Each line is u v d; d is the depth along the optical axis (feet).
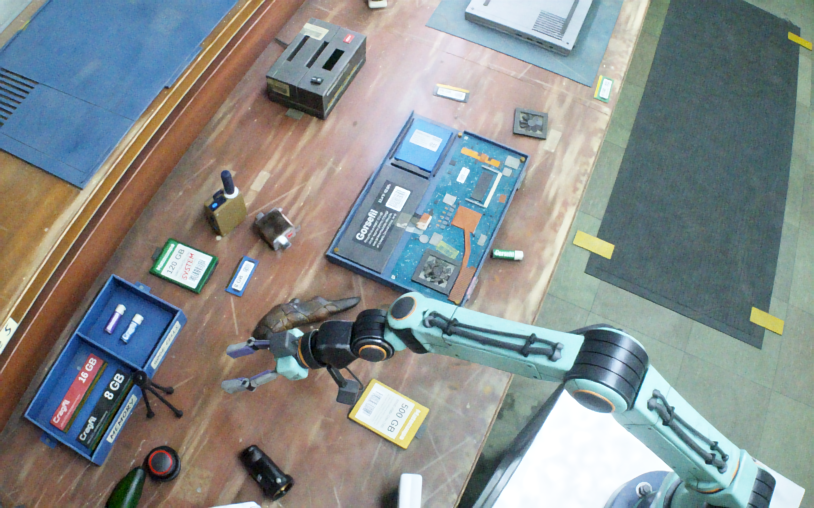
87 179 1.957
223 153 3.981
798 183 7.145
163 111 2.140
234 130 4.062
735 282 6.492
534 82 4.335
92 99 2.103
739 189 7.037
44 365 3.323
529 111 4.195
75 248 3.323
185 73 2.178
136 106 2.091
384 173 3.874
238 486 3.107
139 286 3.556
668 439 2.042
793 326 6.297
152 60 2.186
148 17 2.286
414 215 3.772
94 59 2.188
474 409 3.335
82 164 1.982
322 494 3.111
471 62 4.390
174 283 3.568
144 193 3.718
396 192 3.817
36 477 3.045
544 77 4.361
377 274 3.574
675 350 6.146
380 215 3.745
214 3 2.322
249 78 4.260
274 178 3.911
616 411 1.975
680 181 7.039
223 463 3.154
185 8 2.309
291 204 3.834
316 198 3.858
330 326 2.573
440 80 4.304
